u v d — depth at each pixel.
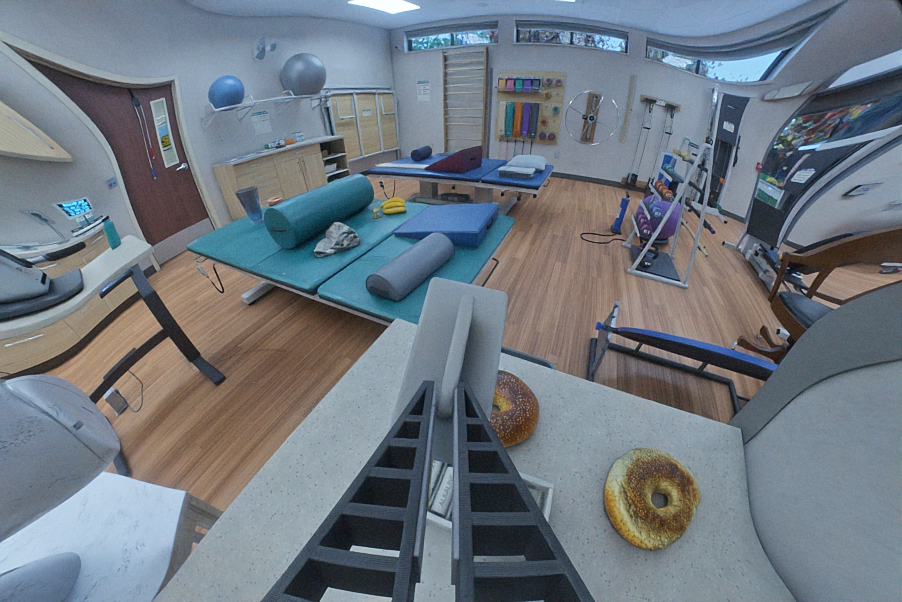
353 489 0.055
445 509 0.215
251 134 3.138
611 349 1.541
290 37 2.917
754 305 1.824
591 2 2.262
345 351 1.598
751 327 1.616
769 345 1.334
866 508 0.126
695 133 3.339
